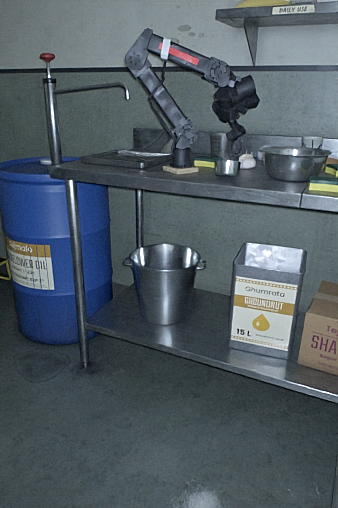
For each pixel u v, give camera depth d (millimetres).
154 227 2001
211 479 1246
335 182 1071
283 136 1578
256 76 1563
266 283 1364
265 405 1546
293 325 1392
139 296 1646
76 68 1878
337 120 1498
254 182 1188
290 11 1250
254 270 1361
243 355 1468
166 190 1228
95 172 1316
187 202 1875
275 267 1572
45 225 1653
